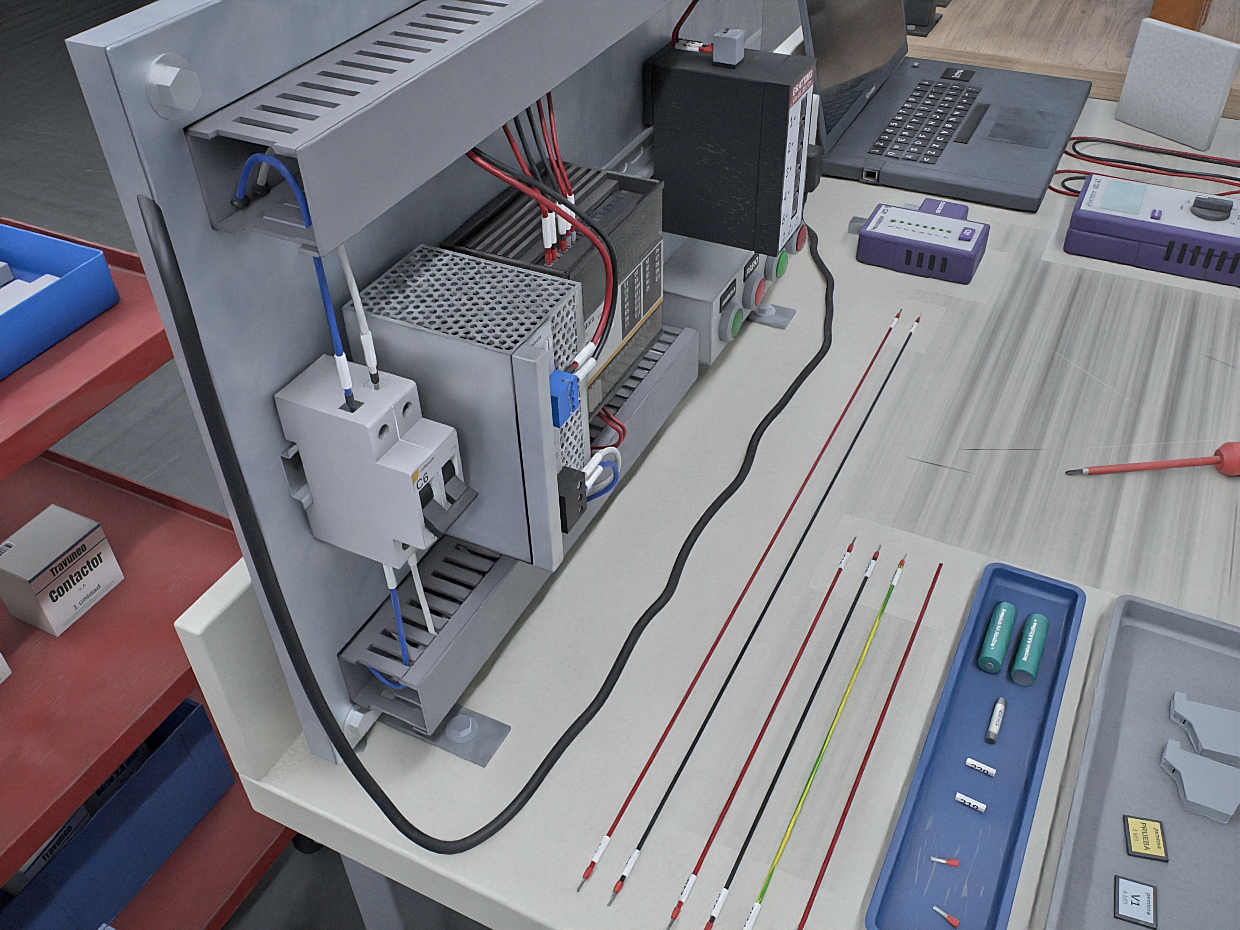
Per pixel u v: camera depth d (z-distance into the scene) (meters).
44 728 1.130
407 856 0.596
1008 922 0.558
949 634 0.703
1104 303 0.992
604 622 0.718
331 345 0.504
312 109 0.403
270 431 0.482
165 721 1.471
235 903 1.359
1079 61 1.431
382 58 0.445
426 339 0.477
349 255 0.498
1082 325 0.966
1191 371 0.910
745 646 0.697
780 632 0.708
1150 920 0.551
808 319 0.985
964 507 0.793
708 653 0.693
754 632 0.706
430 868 0.591
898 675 0.676
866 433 0.860
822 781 0.624
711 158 0.732
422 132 0.434
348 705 0.605
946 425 0.865
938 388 0.902
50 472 1.443
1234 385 0.894
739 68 0.700
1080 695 0.664
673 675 0.684
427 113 0.433
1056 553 0.755
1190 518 0.778
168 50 0.378
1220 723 0.631
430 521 0.483
